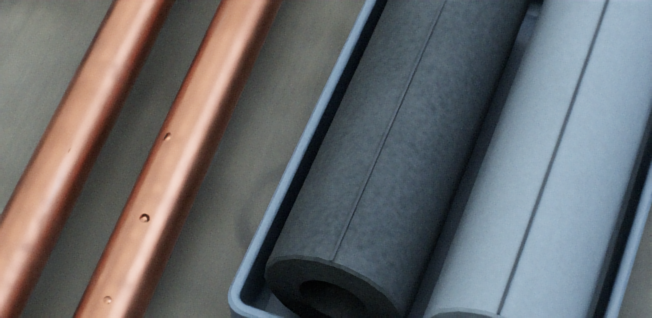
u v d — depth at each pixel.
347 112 0.472
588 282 0.440
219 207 0.506
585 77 0.467
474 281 0.428
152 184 0.478
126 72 0.513
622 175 0.462
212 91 0.500
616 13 0.482
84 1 0.565
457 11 0.486
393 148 0.454
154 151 0.489
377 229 0.440
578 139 0.454
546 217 0.437
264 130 0.525
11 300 0.461
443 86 0.471
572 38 0.478
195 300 0.485
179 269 0.493
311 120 0.492
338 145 0.462
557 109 0.460
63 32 0.556
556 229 0.436
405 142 0.457
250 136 0.523
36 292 0.490
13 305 0.461
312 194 0.453
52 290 0.490
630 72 0.474
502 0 0.497
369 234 0.438
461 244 0.444
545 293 0.425
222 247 0.497
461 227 0.452
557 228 0.436
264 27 0.524
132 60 0.516
